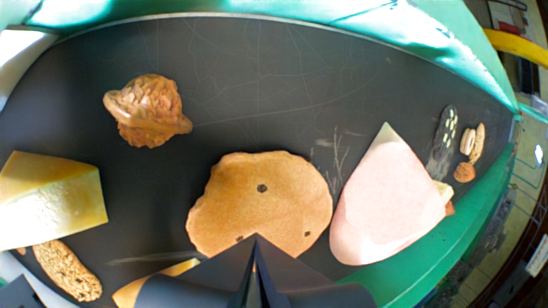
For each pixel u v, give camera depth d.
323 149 0.148
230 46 0.102
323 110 0.138
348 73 0.136
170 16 0.088
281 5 0.089
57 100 0.069
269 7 0.092
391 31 0.111
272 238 0.130
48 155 0.073
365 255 0.148
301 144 0.140
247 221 0.119
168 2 0.072
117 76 0.083
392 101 0.162
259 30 0.105
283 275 0.055
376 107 0.156
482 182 0.469
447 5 0.075
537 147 1.116
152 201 0.112
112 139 0.092
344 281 0.239
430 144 0.215
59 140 0.075
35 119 0.061
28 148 0.060
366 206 0.152
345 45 0.127
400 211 0.134
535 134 1.646
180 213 0.122
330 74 0.131
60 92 0.068
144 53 0.086
